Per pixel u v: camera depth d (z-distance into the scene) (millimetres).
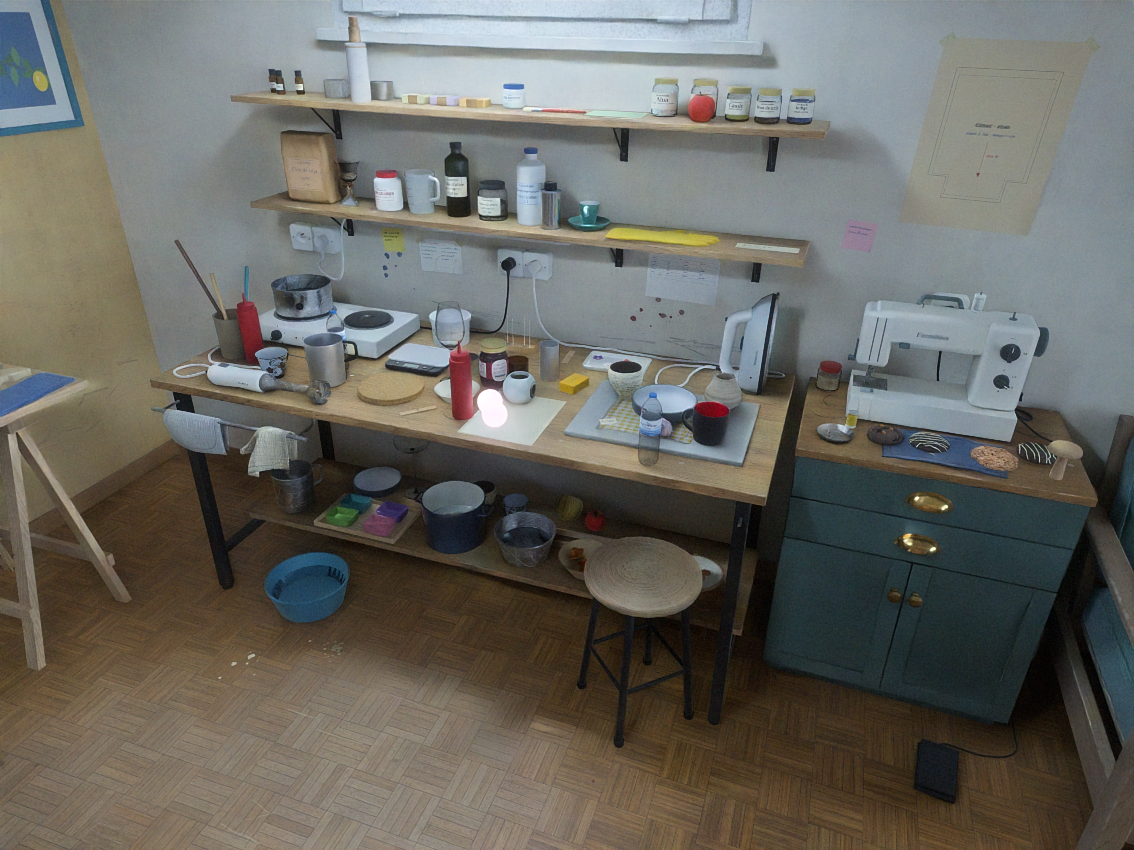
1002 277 2025
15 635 2398
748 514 1797
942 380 2186
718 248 2049
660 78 1998
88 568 2676
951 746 2074
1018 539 1841
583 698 2194
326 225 2634
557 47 2106
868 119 1969
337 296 2750
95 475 3004
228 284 2890
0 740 2067
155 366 3179
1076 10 1752
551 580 2376
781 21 1940
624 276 2361
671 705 2177
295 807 1895
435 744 2054
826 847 1825
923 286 2096
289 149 2375
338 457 3091
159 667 2285
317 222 2643
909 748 2069
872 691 2224
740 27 1975
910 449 1914
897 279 2109
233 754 2025
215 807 1896
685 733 2095
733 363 2367
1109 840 1661
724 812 1895
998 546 1861
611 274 2373
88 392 2915
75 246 2772
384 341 2359
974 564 1901
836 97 1971
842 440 1924
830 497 1949
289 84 2456
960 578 1929
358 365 2318
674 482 1786
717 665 2025
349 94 2403
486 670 2281
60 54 2602
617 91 2137
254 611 2493
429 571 2675
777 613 2156
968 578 1922
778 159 2077
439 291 2602
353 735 2078
